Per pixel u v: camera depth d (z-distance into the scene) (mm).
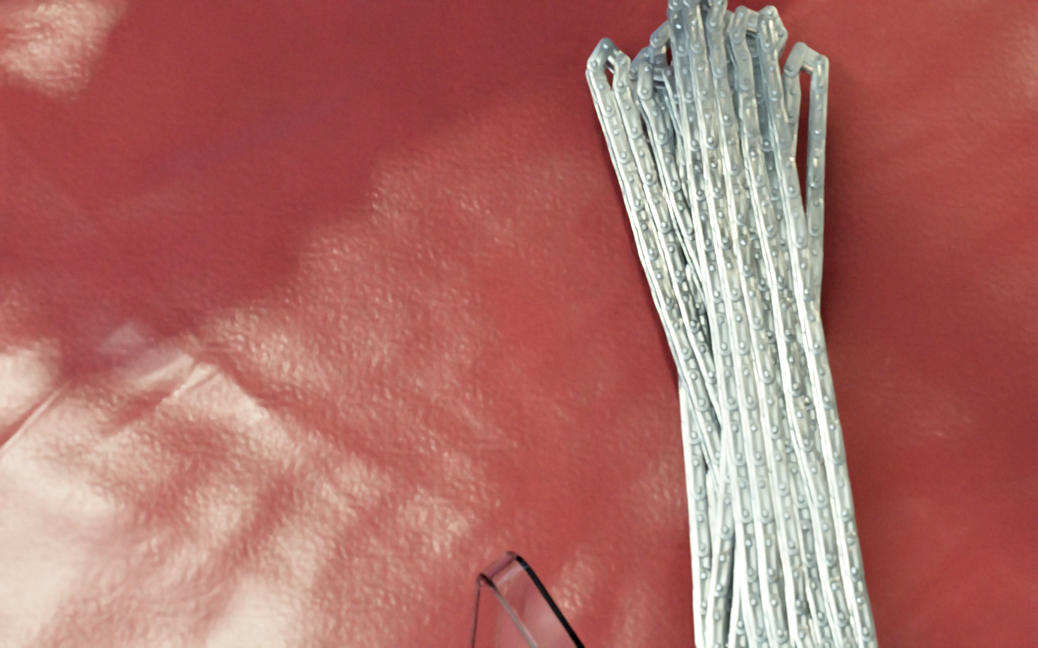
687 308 767
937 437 769
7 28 824
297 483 746
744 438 730
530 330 778
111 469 744
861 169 818
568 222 800
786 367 738
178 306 774
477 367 770
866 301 792
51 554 729
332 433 755
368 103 818
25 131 803
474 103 821
